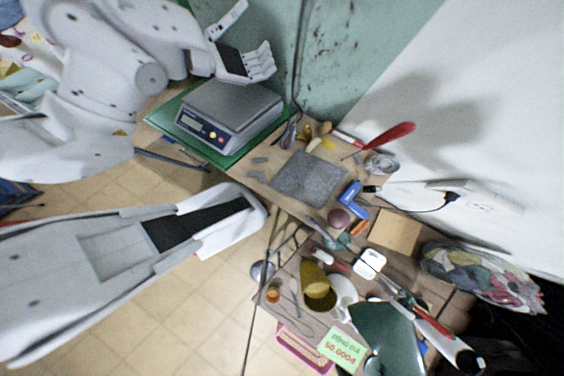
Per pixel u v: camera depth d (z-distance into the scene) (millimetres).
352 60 229
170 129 394
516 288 460
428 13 150
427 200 486
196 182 1136
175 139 391
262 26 260
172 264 242
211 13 294
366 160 377
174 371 852
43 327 124
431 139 276
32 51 428
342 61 238
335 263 581
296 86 346
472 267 462
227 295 952
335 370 867
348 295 481
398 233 636
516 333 483
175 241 292
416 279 604
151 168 1158
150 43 176
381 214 655
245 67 283
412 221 650
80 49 152
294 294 574
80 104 178
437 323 401
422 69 192
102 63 163
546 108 163
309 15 207
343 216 290
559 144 184
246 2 222
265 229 1059
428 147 296
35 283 127
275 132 398
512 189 277
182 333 897
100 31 147
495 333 507
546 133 181
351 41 207
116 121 209
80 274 154
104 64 163
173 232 302
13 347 121
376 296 586
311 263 579
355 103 298
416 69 195
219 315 924
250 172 364
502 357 471
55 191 1099
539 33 127
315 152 386
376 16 172
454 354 378
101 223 207
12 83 379
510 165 239
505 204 297
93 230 192
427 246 613
